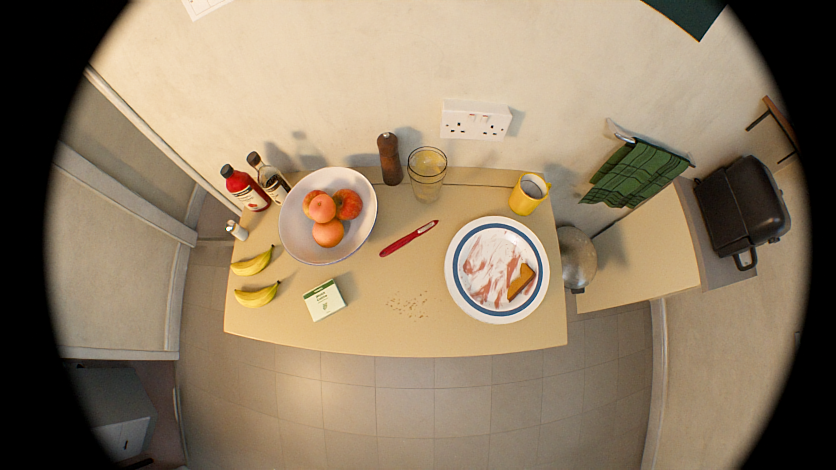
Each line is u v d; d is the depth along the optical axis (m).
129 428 0.541
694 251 0.501
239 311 0.539
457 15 0.276
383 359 1.200
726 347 0.577
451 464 0.997
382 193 0.658
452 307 0.567
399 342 0.539
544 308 0.568
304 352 1.187
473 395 1.144
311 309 0.532
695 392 0.702
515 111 0.481
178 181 1.170
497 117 0.459
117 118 0.509
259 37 0.260
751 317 0.455
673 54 0.216
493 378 1.175
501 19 0.274
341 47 0.326
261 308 0.547
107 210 0.567
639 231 0.805
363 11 0.262
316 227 0.530
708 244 0.482
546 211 0.655
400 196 0.656
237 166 0.610
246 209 0.638
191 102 0.334
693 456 0.506
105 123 0.437
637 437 0.961
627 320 1.265
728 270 0.451
